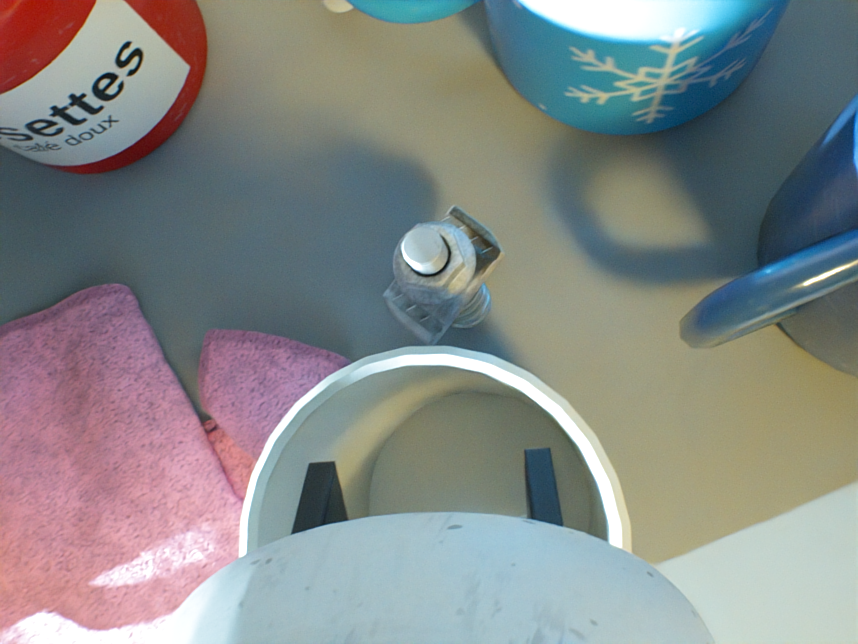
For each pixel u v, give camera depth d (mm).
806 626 212
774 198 219
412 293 185
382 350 247
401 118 259
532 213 245
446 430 233
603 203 241
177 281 265
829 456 218
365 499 230
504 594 75
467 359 147
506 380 146
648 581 84
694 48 189
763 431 222
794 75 236
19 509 246
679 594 88
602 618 75
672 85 207
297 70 269
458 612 73
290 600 78
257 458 229
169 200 270
